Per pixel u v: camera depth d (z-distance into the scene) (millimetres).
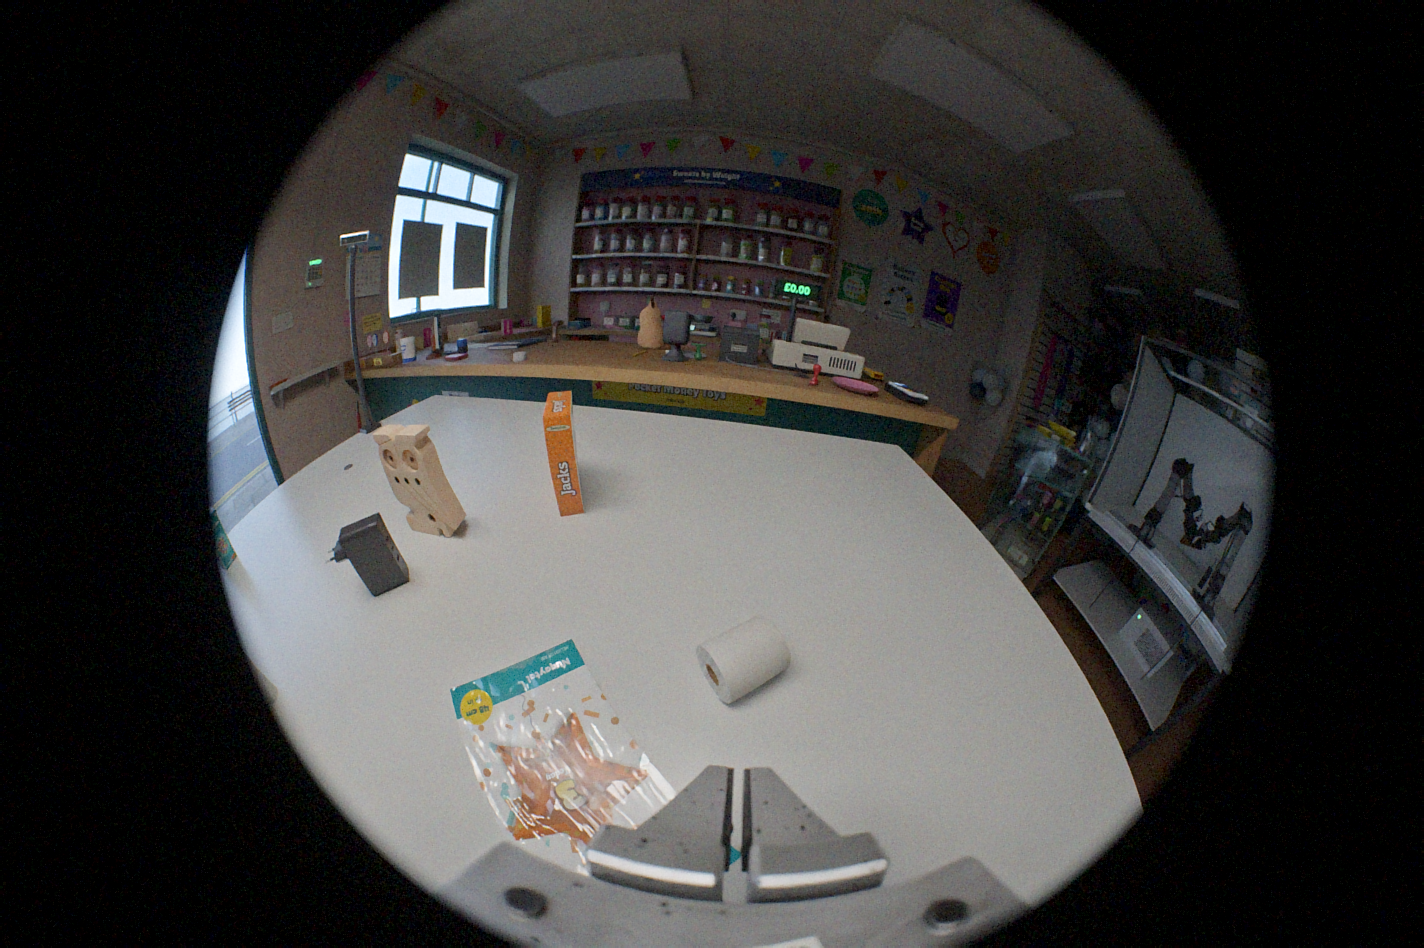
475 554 259
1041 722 127
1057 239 1518
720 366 944
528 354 909
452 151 787
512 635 195
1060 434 1369
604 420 667
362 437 387
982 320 2441
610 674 194
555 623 222
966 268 2215
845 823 100
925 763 133
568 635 215
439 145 643
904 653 236
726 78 1064
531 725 132
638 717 167
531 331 1831
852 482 551
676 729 164
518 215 1793
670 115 1528
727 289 2305
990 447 2689
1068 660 179
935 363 2683
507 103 829
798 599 297
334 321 504
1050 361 1972
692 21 509
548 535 319
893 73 696
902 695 195
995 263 2127
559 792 95
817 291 938
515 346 1032
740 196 2037
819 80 982
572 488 347
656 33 577
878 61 636
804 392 803
